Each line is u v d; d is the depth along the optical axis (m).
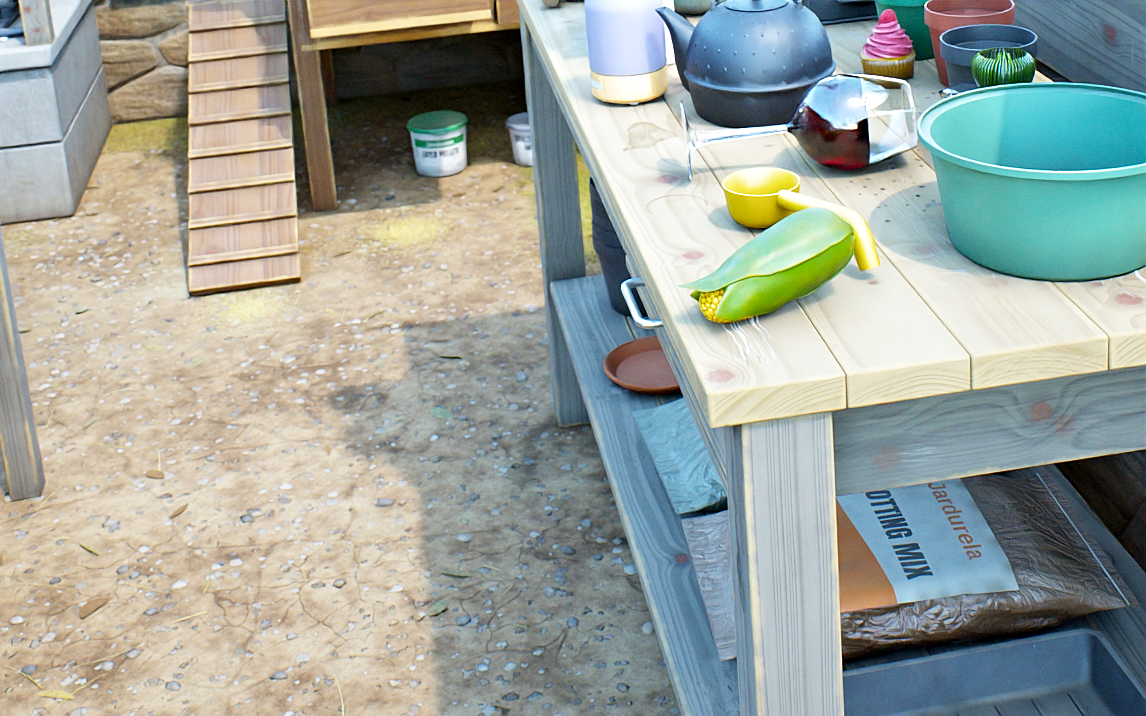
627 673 2.204
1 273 2.659
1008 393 1.307
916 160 1.611
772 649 1.247
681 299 1.338
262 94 3.890
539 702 2.161
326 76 4.769
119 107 4.788
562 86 1.947
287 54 3.980
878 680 1.657
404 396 3.017
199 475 2.796
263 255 3.563
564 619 2.330
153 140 4.618
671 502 2.002
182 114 4.828
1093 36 1.835
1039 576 1.751
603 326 2.598
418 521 2.608
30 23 3.945
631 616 2.324
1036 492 1.950
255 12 4.073
